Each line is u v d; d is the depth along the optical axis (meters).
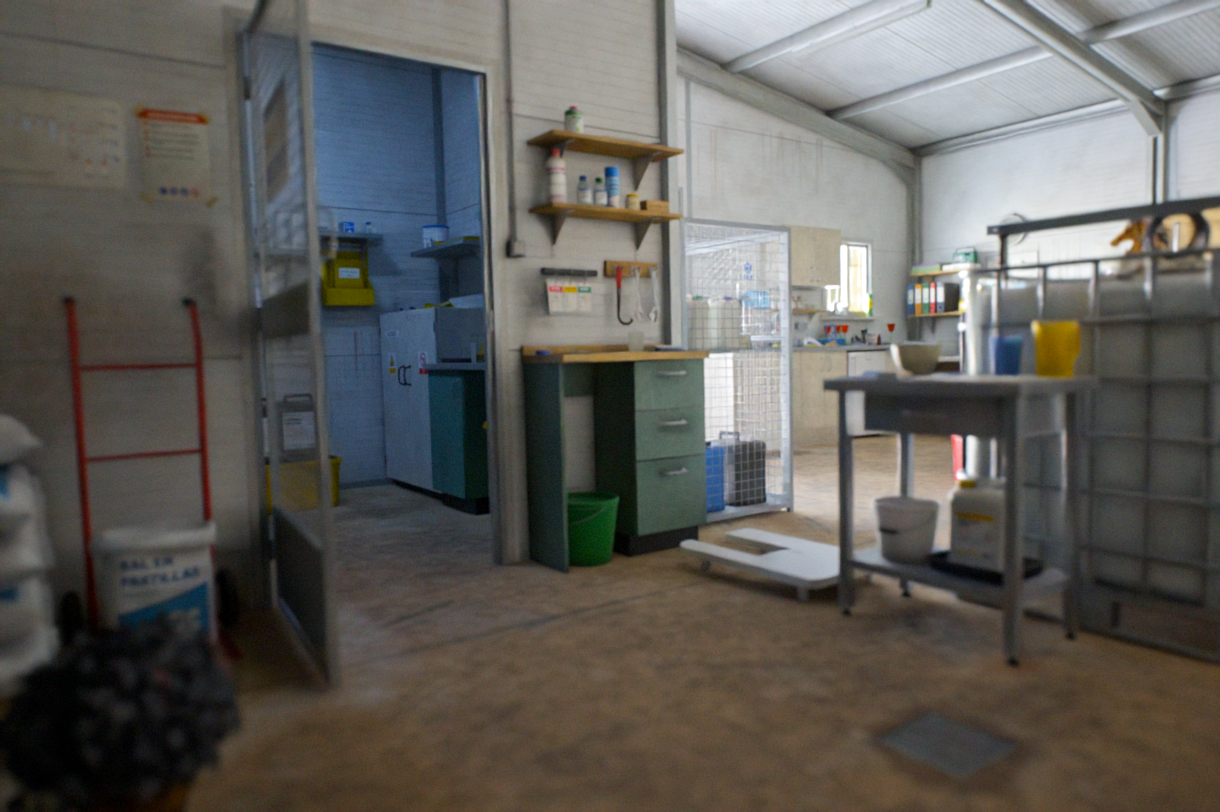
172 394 2.831
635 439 3.582
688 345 4.211
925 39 6.717
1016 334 2.749
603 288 3.838
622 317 3.907
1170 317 2.349
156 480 2.814
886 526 2.704
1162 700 2.087
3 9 2.519
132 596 2.395
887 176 8.999
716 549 3.375
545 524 3.534
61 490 2.659
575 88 3.704
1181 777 1.719
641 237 3.900
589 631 2.713
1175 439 2.358
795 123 8.134
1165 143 7.165
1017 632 2.323
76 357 2.500
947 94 7.705
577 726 2.027
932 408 2.480
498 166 3.500
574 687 2.263
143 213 2.758
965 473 3.012
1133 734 1.912
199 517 2.896
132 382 2.761
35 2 2.564
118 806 1.462
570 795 1.712
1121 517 2.520
